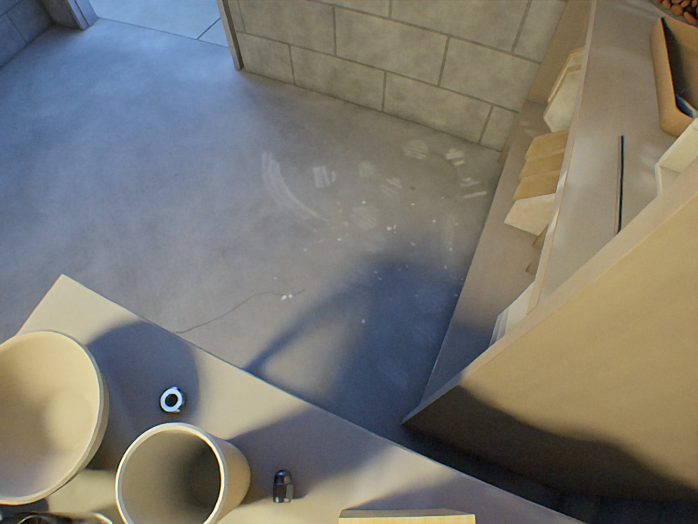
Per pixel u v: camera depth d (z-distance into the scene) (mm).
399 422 1050
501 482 976
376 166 1450
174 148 1497
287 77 1630
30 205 1382
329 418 386
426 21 1176
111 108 1611
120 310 437
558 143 978
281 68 1600
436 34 1199
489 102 1323
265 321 1181
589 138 370
